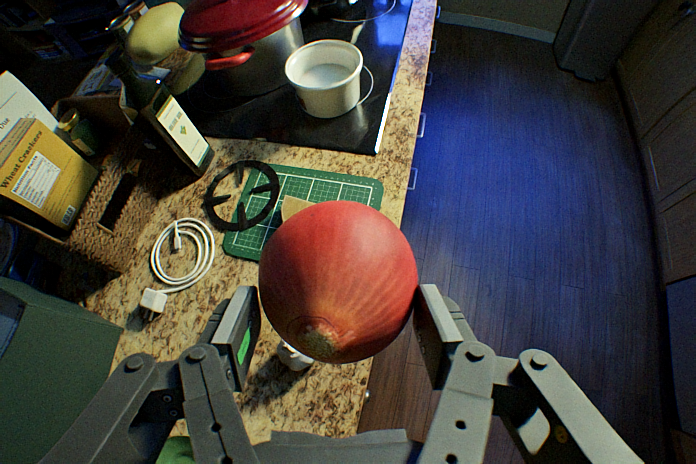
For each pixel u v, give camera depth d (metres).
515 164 1.556
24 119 0.439
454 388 0.077
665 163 1.206
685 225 1.049
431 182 1.563
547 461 0.066
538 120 1.653
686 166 1.070
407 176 0.534
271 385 0.427
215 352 0.088
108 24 2.046
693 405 0.881
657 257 1.269
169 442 0.387
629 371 1.101
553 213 1.432
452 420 0.063
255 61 0.558
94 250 0.441
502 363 0.091
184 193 0.570
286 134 0.590
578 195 1.453
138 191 0.519
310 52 0.573
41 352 0.316
